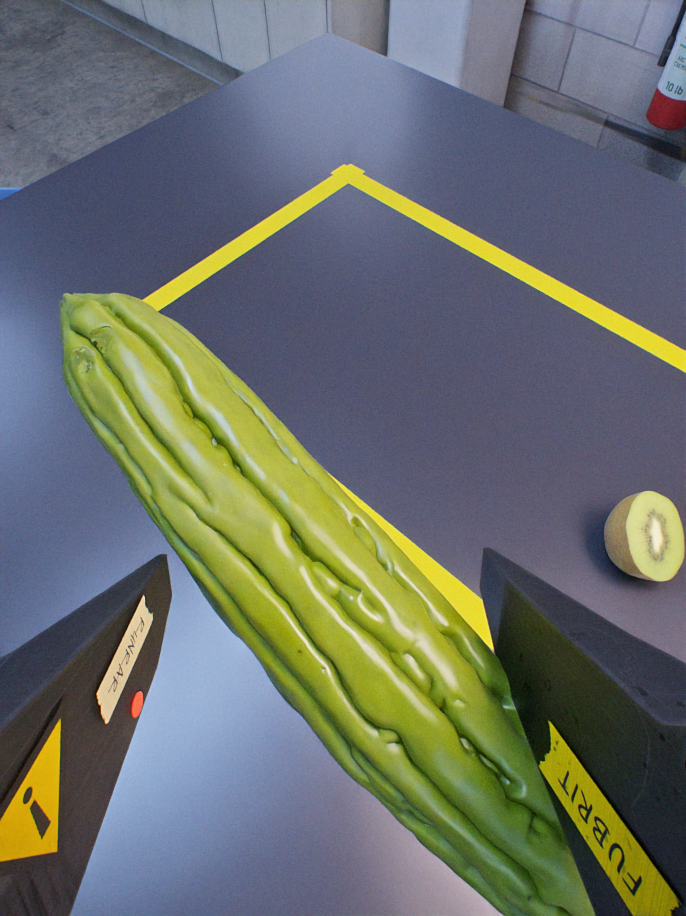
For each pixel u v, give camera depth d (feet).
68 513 1.463
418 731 0.331
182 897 1.058
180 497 0.366
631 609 1.321
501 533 1.421
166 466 0.369
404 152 2.249
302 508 0.362
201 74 8.468
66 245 1.991
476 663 0.363
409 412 1.611
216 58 7.702
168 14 7.812
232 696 1.235
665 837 0.231
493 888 0.347
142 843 1.101
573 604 0.325
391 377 1.676
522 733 0.355
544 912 0.344
